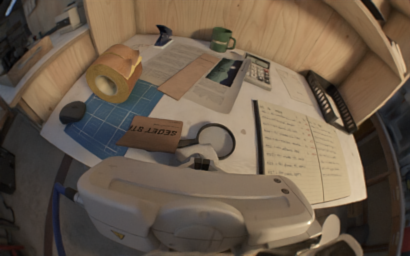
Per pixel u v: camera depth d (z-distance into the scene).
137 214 0.054
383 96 0.220
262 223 0.065
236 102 0.354
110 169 0.094
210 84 0.374
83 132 0.230
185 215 0.063
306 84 0.531
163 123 0.273
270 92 0.413
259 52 0.550
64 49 0.203
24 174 0.468
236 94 0.355
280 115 0.345
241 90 0.386
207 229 0.063
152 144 0.221
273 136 0.301
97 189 0.058
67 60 0.241
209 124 0.285
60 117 0.206
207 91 0.356
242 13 0.407
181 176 0.109
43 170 0.622
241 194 0.095
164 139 0.242
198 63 0.418
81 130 0.231
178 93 0.330
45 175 0.611
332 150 0.321
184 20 0.472
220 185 0.104
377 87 0.251
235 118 0.324
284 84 0.466
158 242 0.070
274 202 0.088
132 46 0.449
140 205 0.058
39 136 0.752
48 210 0.469
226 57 0.479
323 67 0.488
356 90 0.395
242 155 0.275
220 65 0.440
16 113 0.684
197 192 0.092
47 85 0.193
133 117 0.275
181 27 0.504
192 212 0.063
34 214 0.350
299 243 0.058
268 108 0.350
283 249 0.053
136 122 0.265
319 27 0.333
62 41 0.207
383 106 0.606
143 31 0.524
